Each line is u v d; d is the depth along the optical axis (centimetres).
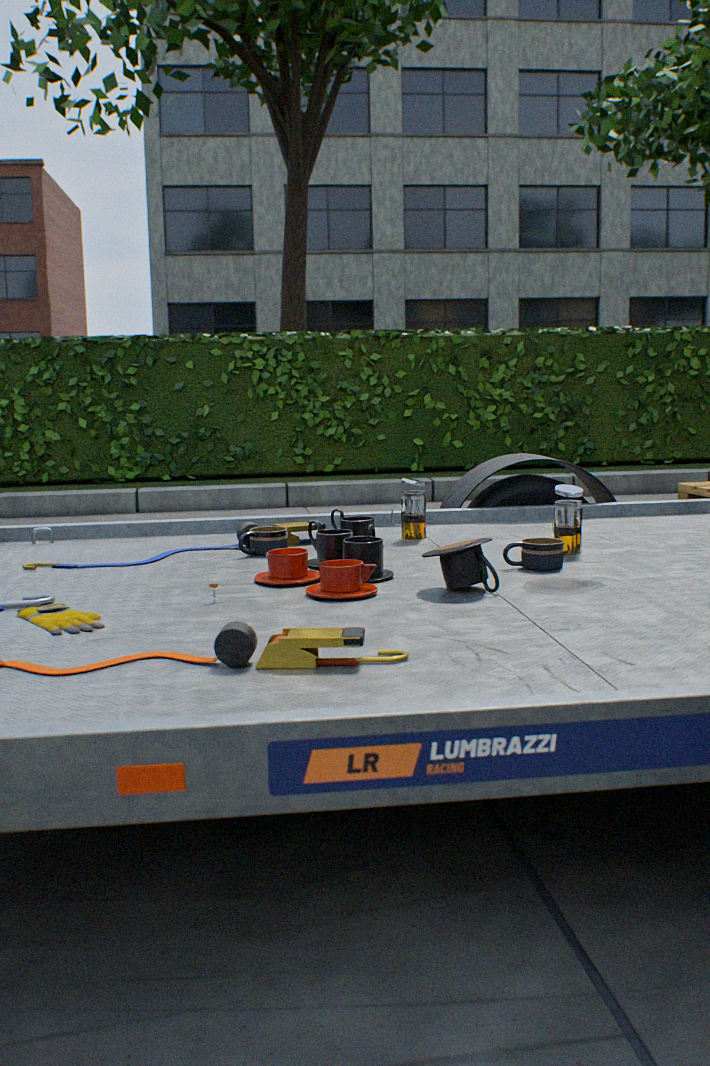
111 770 121.4
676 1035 121.2
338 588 206.3
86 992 132.7
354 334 654.2
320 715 124.6
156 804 122.8
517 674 152.9
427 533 285.8
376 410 664.8
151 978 135.6
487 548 260.0
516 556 248.1
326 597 204.0
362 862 166.9
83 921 150.3
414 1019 125.8
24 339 630.5
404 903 153.6
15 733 120.4
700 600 197.6
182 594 213.8
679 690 130.8
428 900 154.4
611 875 160.5
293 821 182.8
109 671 159.1
